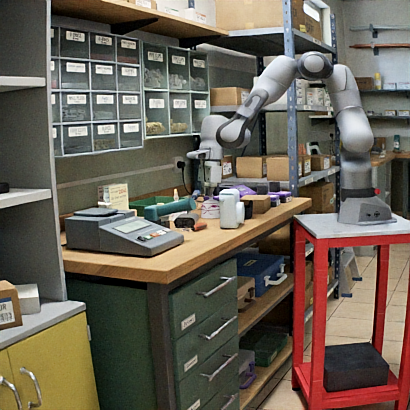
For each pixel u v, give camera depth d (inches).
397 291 143.77
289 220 92.86
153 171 98.11
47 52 53.73
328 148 209.78
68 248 64.73
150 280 55.17
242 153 132.03
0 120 57.84
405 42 224.50
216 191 93.21
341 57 228.96
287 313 109.38
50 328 52.80
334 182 183.24
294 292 88.86
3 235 60.58
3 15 55.45
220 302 67.96
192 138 110.63
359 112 75.52
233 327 72.06
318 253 72.97
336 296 142.95
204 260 61.65
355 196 77.56
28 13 53.90
